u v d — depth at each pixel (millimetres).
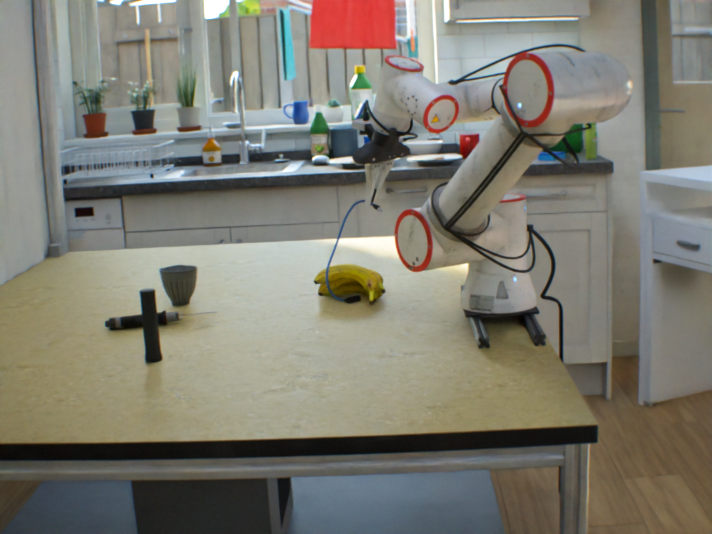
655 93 4158
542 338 1796
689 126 4471
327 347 1866
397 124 2012
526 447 1414
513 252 1939
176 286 2240
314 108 4162
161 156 4225
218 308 2221
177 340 1967
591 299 3770
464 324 1979
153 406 1573
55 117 2981
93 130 4334
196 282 2514
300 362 1778
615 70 1579
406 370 1700
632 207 4273
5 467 1454
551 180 3685
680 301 3737
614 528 2770
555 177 3682
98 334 2042
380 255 2747
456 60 4178
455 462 1423
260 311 2174
